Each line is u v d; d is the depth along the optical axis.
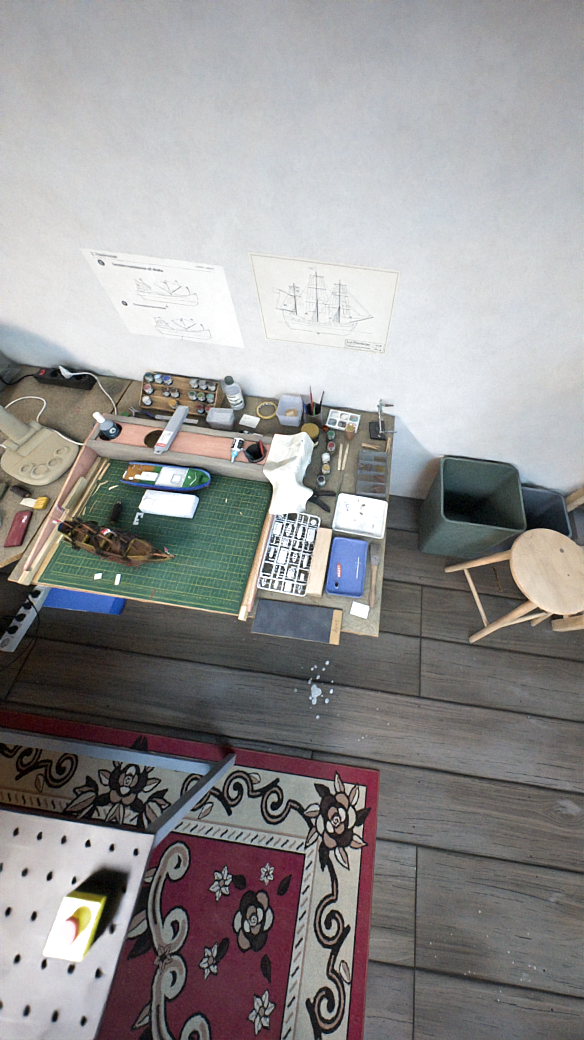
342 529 1.137
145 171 0.792
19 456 1.188
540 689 1.593
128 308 1.134
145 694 1.507
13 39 0.638
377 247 0.868
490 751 1.466
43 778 1.347
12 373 1.411
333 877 1.252
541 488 1.775
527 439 1.447
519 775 1.430
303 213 0.824
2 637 1.551
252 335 1.164
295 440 1.173
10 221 0.936
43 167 0.813
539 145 0.667
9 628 1.544
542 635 1.711
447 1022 1.107
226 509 1.141
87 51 0.639
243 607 0.968
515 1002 1.134
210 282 1.012
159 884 1.222
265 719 1.484
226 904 1.206
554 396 1.219
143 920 1.178
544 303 0.935
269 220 0.847
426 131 0.671
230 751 1.417
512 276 0.885
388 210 0.795
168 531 1.093
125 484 1.169
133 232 0.917
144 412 1.331
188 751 1.410
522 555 1.288
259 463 1.145
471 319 1.005
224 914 1.194
